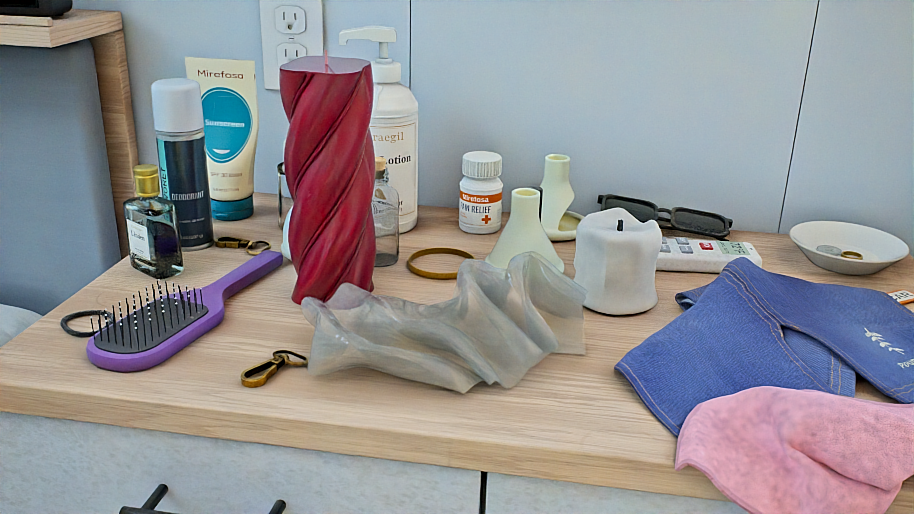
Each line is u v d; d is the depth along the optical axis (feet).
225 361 2.150
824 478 1.711
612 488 1.883
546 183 2.956
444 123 3.144
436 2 2.989
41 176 3.285
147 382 2.050
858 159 2.944
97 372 2.087
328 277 2.386
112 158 3.346
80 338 2.243
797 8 2.802
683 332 2.200
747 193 3.051
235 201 3.041
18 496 2.194
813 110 2.910
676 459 1.803
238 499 2.075
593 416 1.960
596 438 1.880
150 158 3.398
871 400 2.051
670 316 2.442
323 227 2.353
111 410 2.007
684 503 1.866
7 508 2.217
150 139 3.368
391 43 3.069
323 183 2.282
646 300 2.438
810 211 3.036
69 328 2.262
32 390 2.025
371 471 1.977
